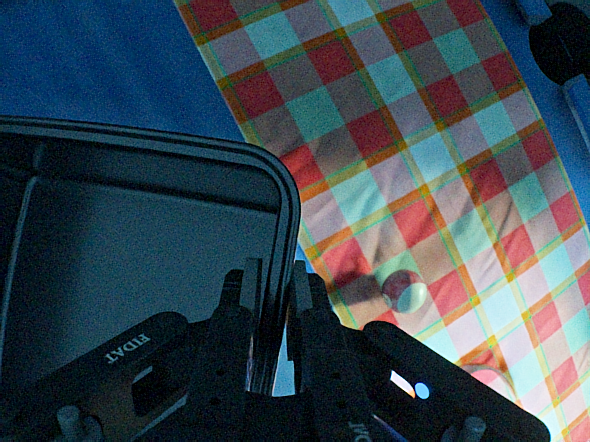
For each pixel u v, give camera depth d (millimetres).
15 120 159
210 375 85
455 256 536
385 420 108
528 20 548
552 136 569
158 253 244
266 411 83
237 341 104
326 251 511
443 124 540
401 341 109
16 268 252
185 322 110
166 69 491
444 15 547
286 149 508
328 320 117
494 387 541
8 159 223
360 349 113
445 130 540
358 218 518
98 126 154
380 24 532
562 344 561
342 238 515
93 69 477
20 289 250
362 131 523
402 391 116
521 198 555
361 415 77
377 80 528
